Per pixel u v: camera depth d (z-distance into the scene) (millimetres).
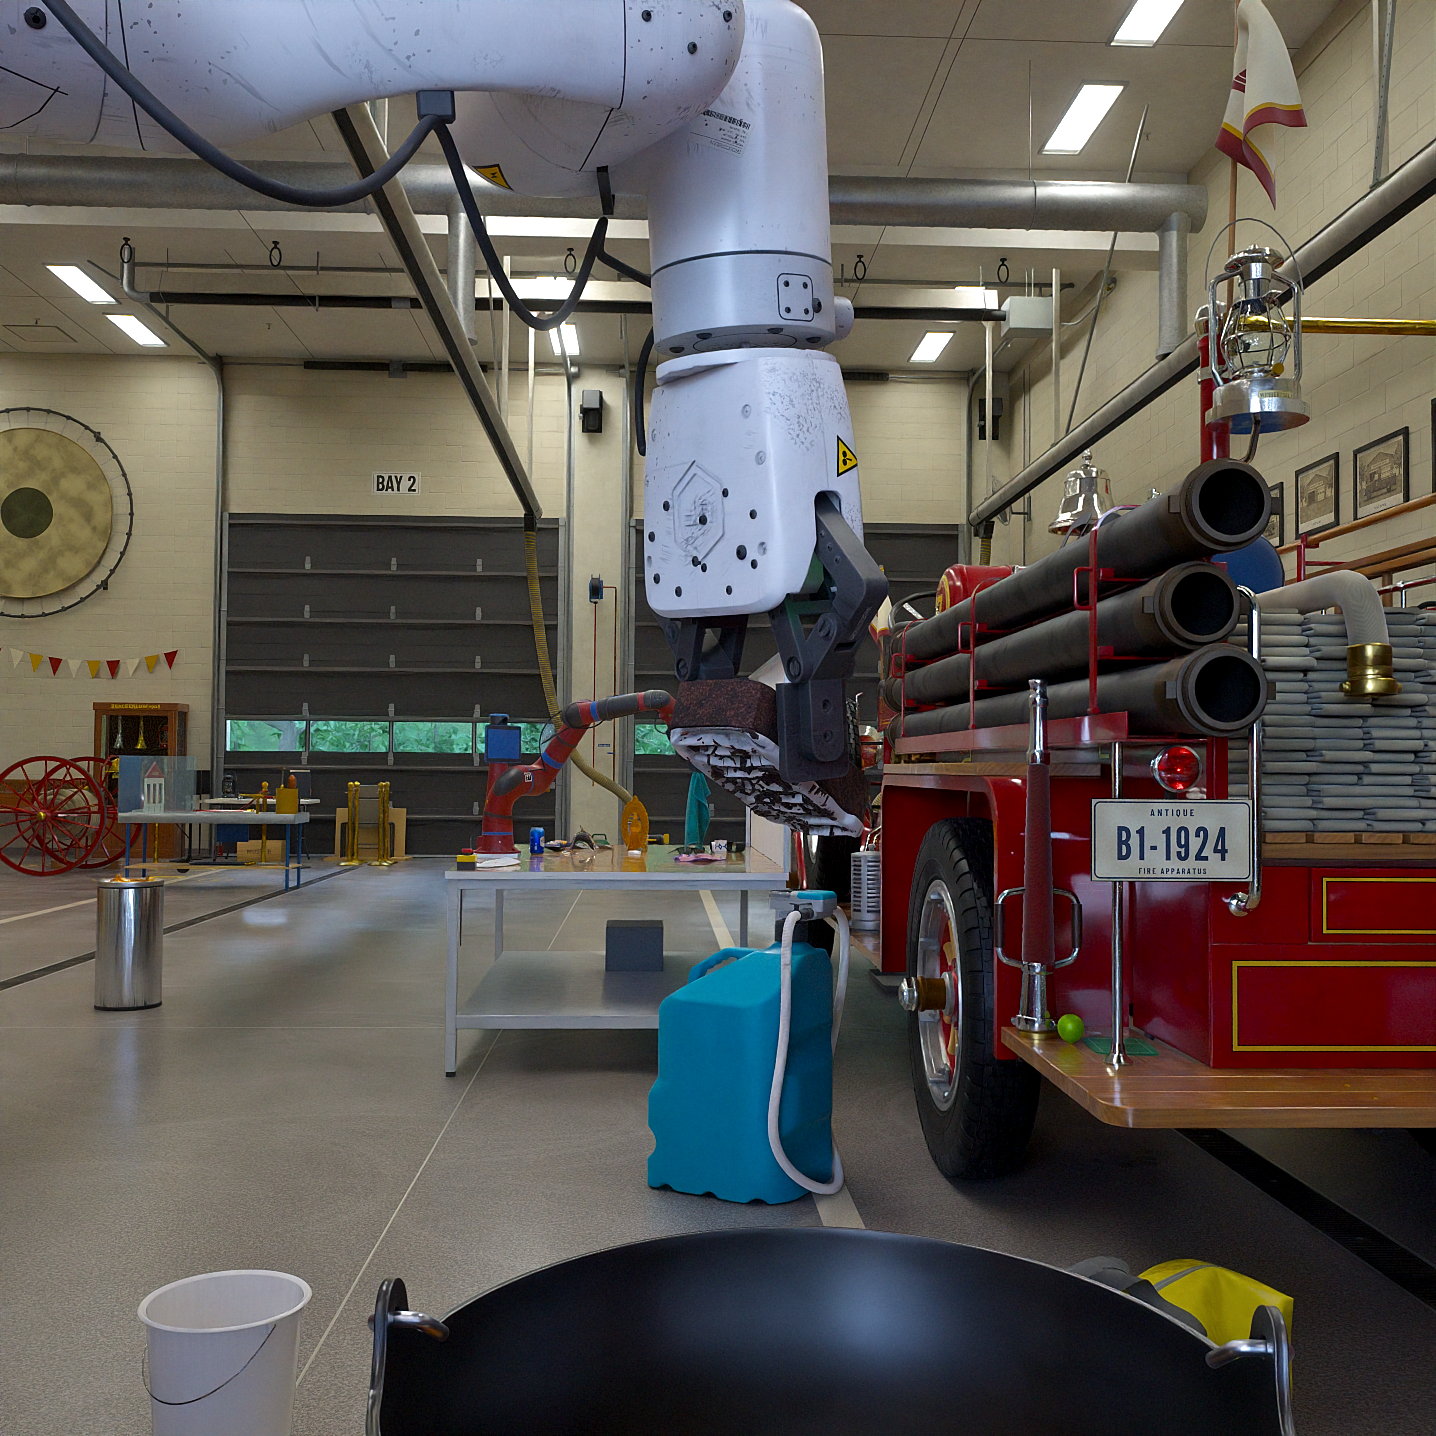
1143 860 2675
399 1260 3368
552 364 18410
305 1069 5471
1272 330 2630
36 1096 4991
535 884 5396
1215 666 2562
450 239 10166
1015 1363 656
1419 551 4614
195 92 449
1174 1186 4023
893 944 4905
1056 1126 4691
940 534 18474
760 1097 3814
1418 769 2902
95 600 18061
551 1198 3862
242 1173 4073
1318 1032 2792
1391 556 4740
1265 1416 523
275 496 18202
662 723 18245
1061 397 16264
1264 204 10864
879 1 9684
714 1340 685
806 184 563
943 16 9869
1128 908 3251
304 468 18230
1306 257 8107
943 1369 672
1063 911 3245
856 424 18550
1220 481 2520
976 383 18487
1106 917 3248
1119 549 2815
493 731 6205
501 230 12147
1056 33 10084
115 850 17548
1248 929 2794
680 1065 3923
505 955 7076
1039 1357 650
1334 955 2799
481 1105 4914
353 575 18145
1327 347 9821
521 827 18126
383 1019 6562
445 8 438
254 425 18222
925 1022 4464
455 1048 5361
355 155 6613
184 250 14492
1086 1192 3959
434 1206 3783
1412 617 2919
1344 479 9560
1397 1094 2573
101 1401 2611
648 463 614
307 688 18073
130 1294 3138
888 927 4906
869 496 18524
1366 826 2887
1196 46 10248
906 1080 5367
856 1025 6511
